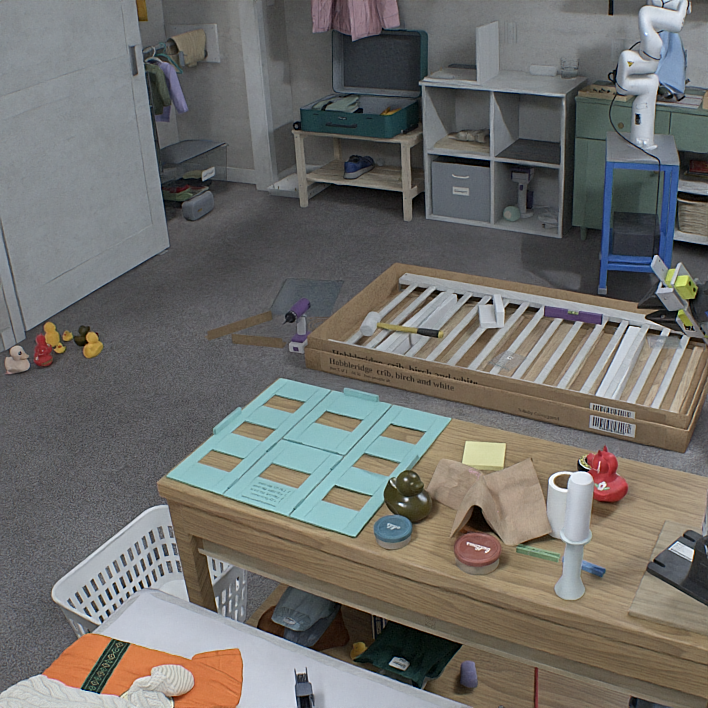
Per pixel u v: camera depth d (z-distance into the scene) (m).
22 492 2.952
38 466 3.081
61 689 1.451
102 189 4.235
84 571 2.277
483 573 1.446
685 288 1.272
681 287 1.274
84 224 4.180
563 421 3.099
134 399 3.439
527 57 4.611
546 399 3.111
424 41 4.782
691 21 4.106
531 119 4.738
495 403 3.205
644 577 1.396
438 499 1.616
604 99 4.102
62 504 2.887
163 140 5.619
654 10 3.296
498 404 3.201
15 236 3.812
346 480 1.683
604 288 3.825
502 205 4.787
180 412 3.339
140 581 2.553
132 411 3.364
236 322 3.859
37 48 3.687
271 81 5.212
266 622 2.055
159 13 5.317
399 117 4.700
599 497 1.566
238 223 5.013
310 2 5.063
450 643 1.847
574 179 4.350
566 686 1.837
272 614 2.078
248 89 5.191
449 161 4.953
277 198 5.336
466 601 1.465
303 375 3.521
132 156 4.367
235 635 1.576
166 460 3.076
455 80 4.455
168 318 4.029
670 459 2.898
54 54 3.779
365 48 5.004
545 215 4.776
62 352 3.800
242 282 4.315
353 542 1.540
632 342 3.422
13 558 2.659
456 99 4.895
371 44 4.977
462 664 1.879
